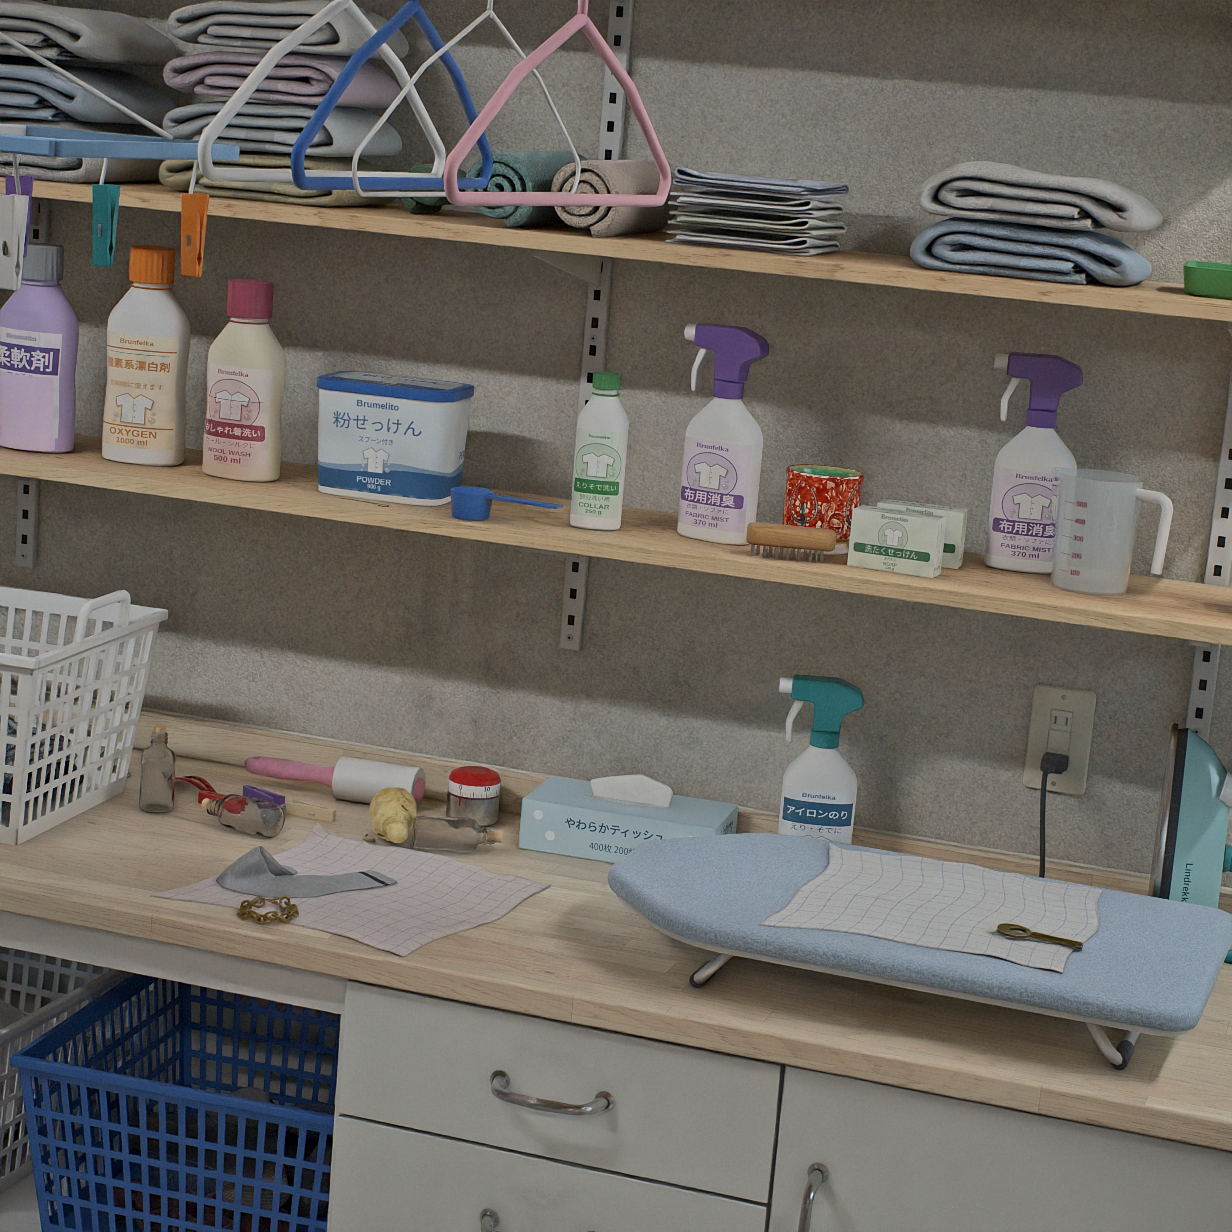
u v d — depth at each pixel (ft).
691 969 8.799
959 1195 8.200
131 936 9.065
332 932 8.855
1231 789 9.248
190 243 6.503
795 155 9.723
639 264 9.980
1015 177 8.796
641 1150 8.522
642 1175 8.536
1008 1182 8.143
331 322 10.417
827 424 9.851
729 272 9.874
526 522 9.564
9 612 10.411
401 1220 8.845
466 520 9.502
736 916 8.495
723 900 8.650
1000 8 9.402
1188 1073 8.216
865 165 9.647
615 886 8.850
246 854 9.276
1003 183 8.870
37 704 10.398
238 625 10.767
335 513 9.608
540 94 9.993
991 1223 8.182
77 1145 9.455
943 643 9.848
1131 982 8.167
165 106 10.230
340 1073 8.894
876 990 8.743
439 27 10.076
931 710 9.905
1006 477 9.337
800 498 9.377
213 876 9.344
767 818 10.126
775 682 10.081
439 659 10.509
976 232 8.868
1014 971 8.180
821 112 9.666
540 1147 8.636
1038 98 9.412
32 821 9.608
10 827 9.513
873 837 10.004
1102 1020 8.063
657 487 10.102
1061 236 8.786
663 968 8.786
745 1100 8.379
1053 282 8.807
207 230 10.521
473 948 8.828
